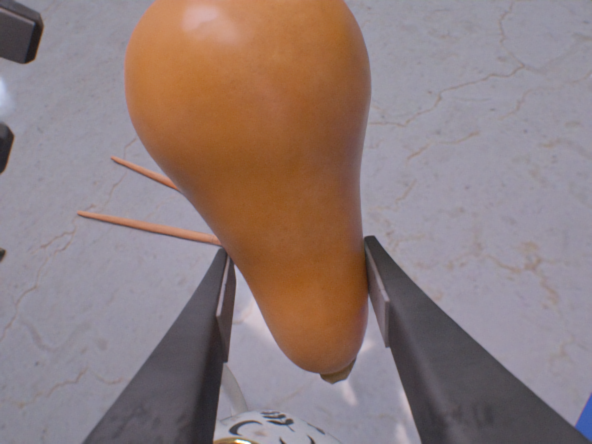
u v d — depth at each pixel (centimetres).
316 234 12.6
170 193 42.8
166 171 12.4
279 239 12.4
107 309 38.7
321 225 12.6
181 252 39.7
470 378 9.5
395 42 45.4
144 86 11.0
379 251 14.7
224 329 12.6
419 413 10.0
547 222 34.5
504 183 36.5
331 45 11.2
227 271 14.3
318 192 12.1
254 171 11.3
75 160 47.1
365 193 38.7
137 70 11.1
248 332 35.4
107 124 48.4
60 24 57.9
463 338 10.6
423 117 40.8
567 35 41.6
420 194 37.6
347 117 11.9
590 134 36.9
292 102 10.7
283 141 11.0
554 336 31.0
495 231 35.0
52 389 36.5
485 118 39.5
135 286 39.2
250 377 33.8
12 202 46.2
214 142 10.9
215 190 11.8
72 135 48.7
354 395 31.9
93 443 8.6
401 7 47.3
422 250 35.5
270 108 10.6
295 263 12.8
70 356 37.5
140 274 39.6
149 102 11.1
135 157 45.6
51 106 51.4
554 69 40.3
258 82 10.4
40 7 60.5
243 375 34.0
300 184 11.8
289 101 10.7
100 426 9.0
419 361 10.1
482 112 39.8
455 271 34.2
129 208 42.9
